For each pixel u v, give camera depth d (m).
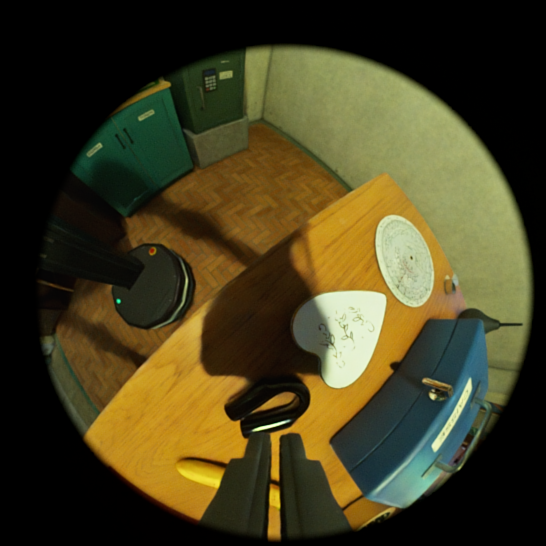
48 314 0.473
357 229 0.185
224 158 1.136
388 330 0.177
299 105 0.933
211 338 0.137
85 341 0.711
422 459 0.072
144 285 0.684
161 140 0.600
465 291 0.991
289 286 0.158
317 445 0.142
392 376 0.166
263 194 1.162
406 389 0.135
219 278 1.023
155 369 0.121
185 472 0.090
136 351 0.832
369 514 0.094
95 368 0.707
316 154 1.323
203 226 1.037
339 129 0.940
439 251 0.229
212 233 1.045
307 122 1.058
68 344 0.643
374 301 0.168
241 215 1.105
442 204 0.782
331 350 0.152
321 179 1.306
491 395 0.754
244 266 1.066
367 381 0.164
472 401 0.093
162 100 0.369
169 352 0.126
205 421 0.124
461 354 0.108
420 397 0.113
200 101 0.533
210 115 0.678
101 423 0.088
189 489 0.098
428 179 0.747
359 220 0.188
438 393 0.095
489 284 0.733
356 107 0.686
